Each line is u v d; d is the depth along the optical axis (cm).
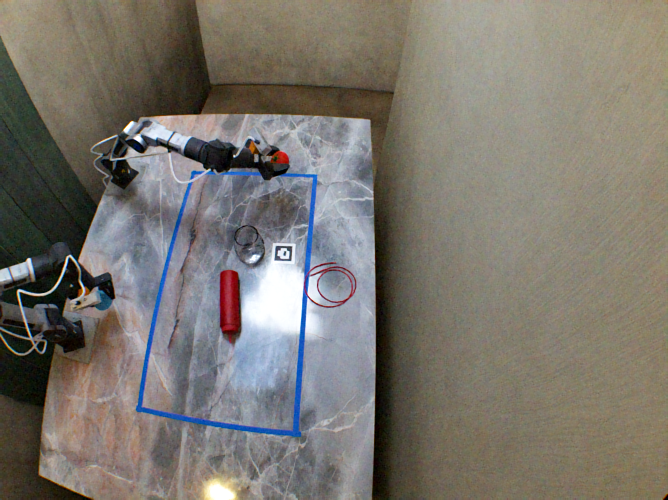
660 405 18.1
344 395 91.9
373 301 105.7
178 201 120.5
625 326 25.0
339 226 118.0
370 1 212.7
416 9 115.9
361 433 86.7
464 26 69.3
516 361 45.5
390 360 135.9
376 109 271.3
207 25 230.3
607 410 24.9
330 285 107.7
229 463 80.6
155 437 81.9
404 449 97.4
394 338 132.9
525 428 39.2
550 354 37.4
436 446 71.5
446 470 62.7
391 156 167.9
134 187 121.5
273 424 87.0
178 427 84.2
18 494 68.4
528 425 38.7
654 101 20.8
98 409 83.5
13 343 85.5
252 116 142.9
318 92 279.0
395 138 158.9
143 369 91.3
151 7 152.8
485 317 58.2
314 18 227.3
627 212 26.1
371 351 98.3
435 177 94.9
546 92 40.1
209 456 81.1
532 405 38.9
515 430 41.6
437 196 92.5
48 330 76.1
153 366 92.1
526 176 47.1
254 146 96.6
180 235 113.8
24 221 92.9
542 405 36.7
